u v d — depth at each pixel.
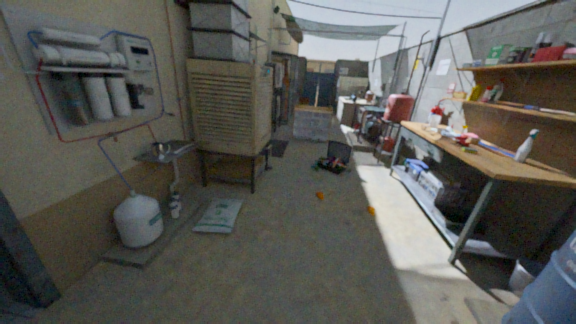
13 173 1.001
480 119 2.329
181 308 1.249
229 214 1.972
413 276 1.584
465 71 2.672
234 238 1.800
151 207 1.503
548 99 1.665
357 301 1.371
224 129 2.193
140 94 1.524
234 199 2.287
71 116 1.144
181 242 1.714
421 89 3.778
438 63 3.325
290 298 1.355
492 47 2.096
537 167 1.540
